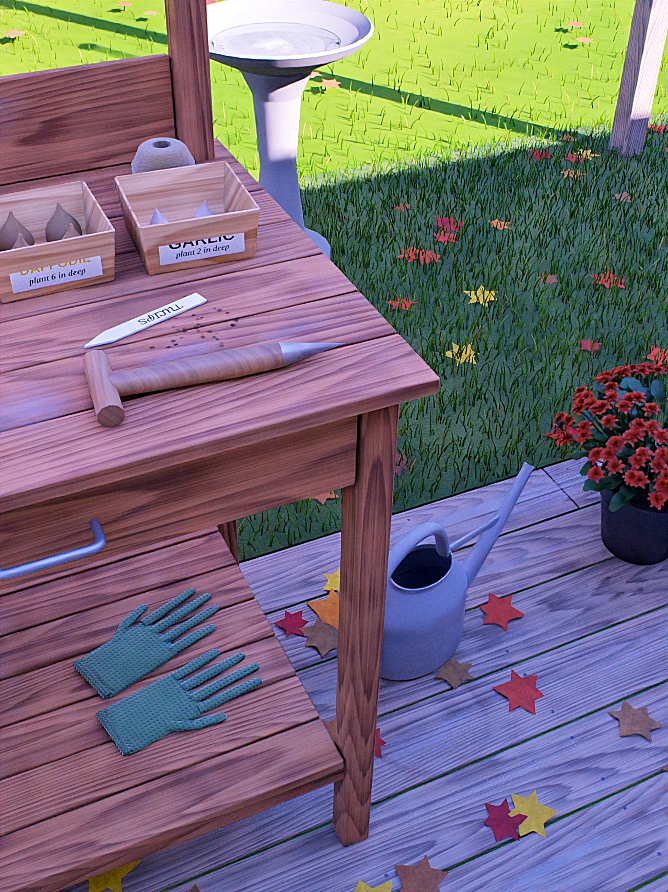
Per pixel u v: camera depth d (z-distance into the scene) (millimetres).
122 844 1339
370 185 3380
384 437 1087
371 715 1399
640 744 1753
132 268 1187
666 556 2085
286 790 1423
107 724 1473
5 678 1547
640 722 1782
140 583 1699
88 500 963
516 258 3057
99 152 1378
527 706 1808
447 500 2227
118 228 1262
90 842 1340
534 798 1667
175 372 990
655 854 1595
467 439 2388
